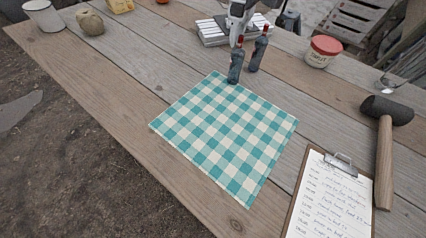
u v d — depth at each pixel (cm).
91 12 56.7
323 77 57.5
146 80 50.8
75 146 118.0
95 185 105.1
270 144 41.6
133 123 42.2
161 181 35.0
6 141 116.6
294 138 43.2
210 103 47.4
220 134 42.1
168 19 71.5
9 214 93.8
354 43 194.6
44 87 145.1
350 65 62.5
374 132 46.1
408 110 43.4
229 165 37.8
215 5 82.0
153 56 57.2
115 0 67.1
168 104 47.2
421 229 33.5
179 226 96.4
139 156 37.6
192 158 38.1
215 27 63.0
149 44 60.8
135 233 93.1
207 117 44.7
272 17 245.9
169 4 79.1
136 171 111.6
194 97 48.2
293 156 40.3
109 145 120.3
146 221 96.3
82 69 51.4
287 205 34.2
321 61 57.2
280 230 31.7
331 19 195.5
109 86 48.4
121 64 53.9
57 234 90.4
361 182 37.6
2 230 89.7
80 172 108.8
